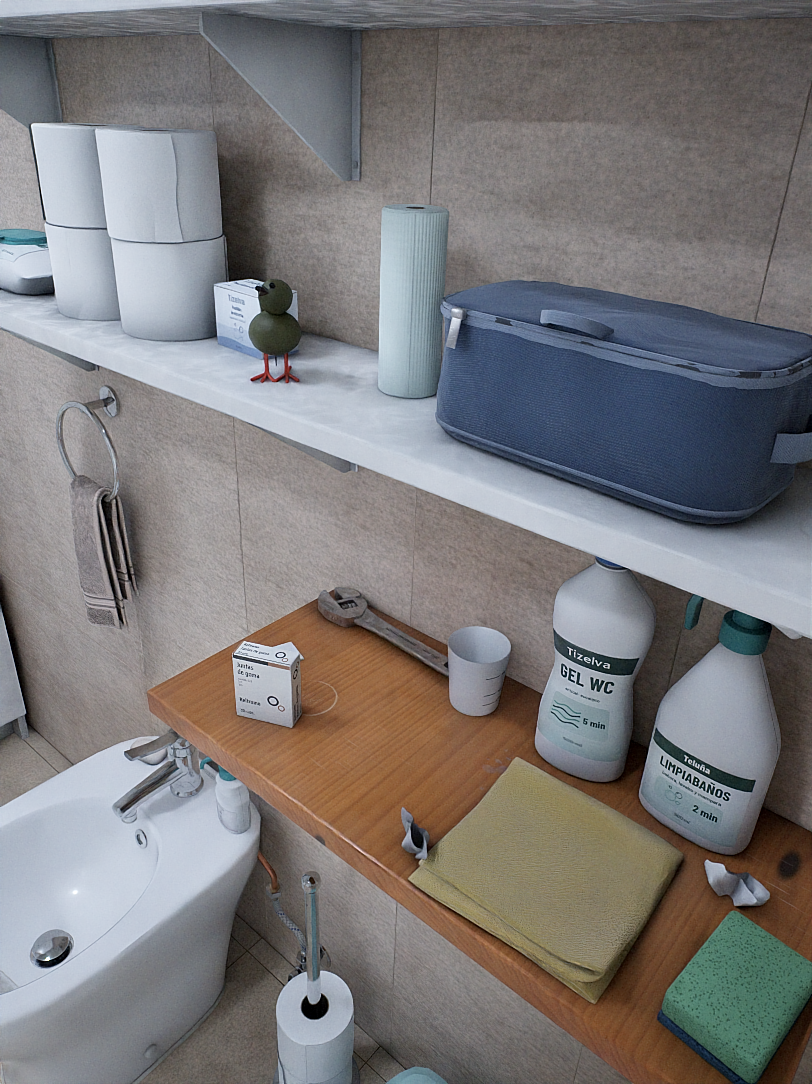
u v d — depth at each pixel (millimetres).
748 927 569
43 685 1847
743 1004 520
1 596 1827
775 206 548
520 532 788
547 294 589
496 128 661
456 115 680
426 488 579
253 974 1461
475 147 679
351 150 758
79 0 645
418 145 714
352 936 1292
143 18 675
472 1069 1191
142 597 1368
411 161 725
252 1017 1393
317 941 1120
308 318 879
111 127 819
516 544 796
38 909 1264
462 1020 1163
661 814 684
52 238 866
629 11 500
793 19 506
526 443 552
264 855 1401
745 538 487
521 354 533
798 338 512
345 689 834
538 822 674
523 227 675
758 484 485
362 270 805
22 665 1895
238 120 846
